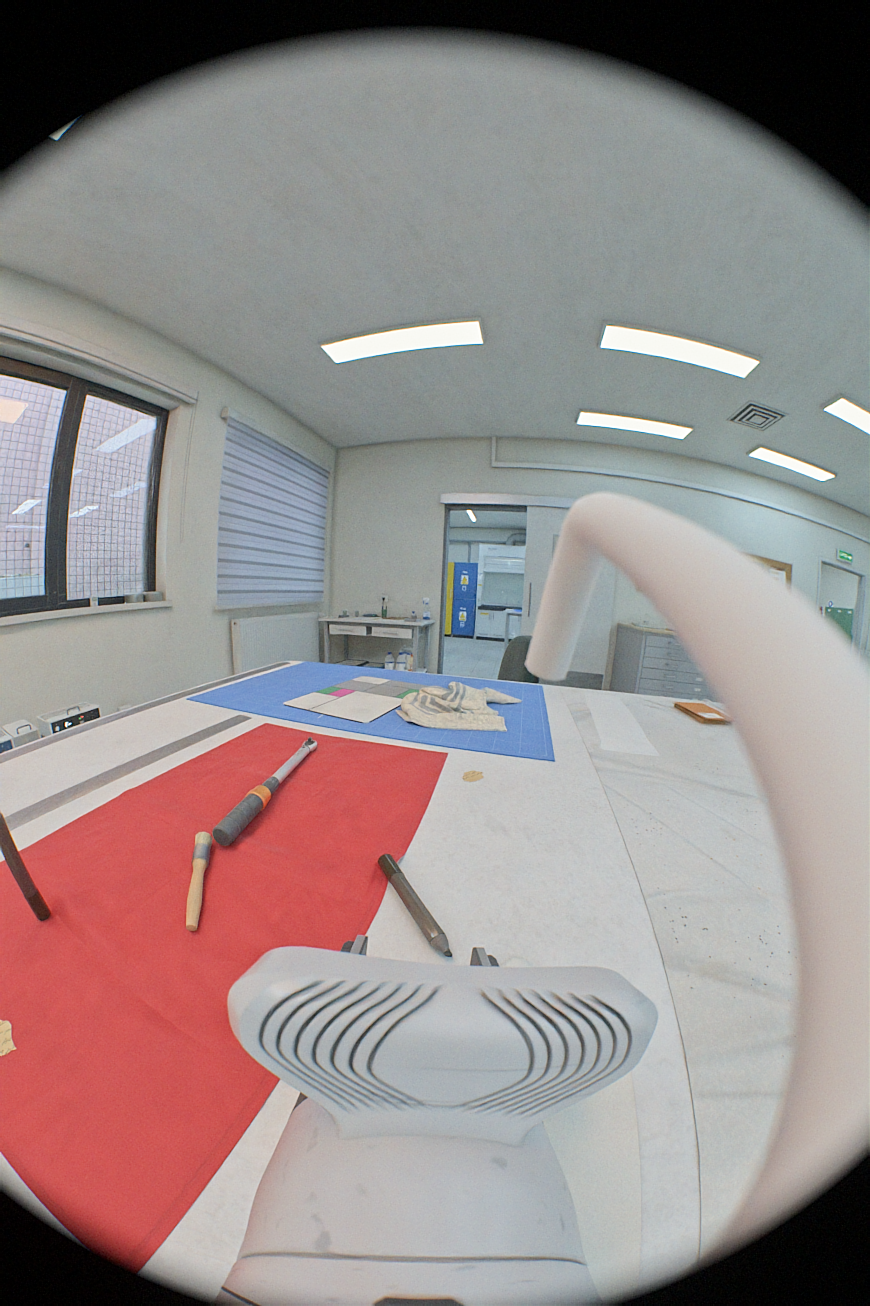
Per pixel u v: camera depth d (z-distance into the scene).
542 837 0.398
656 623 3.575
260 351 1.933
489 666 5.561
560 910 0.284
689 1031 0.136
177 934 0.223
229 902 0.272
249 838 0.366
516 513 7.244
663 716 0.866
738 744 0.654
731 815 0.395
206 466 2.283
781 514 2.760
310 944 0.243
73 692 1.569
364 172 0.534
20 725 1.112
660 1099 0.095
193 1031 0.145
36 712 1.332
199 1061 0.124
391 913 0.286
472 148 0.388
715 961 0.188
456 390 2.655
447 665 5.493
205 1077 0.115
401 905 0.296
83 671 1.629
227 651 2.903
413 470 3.945
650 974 0.197
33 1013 0.096
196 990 0.178
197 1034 0.143
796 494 2.608
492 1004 0.052
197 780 0.478
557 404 2.665
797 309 0.568
